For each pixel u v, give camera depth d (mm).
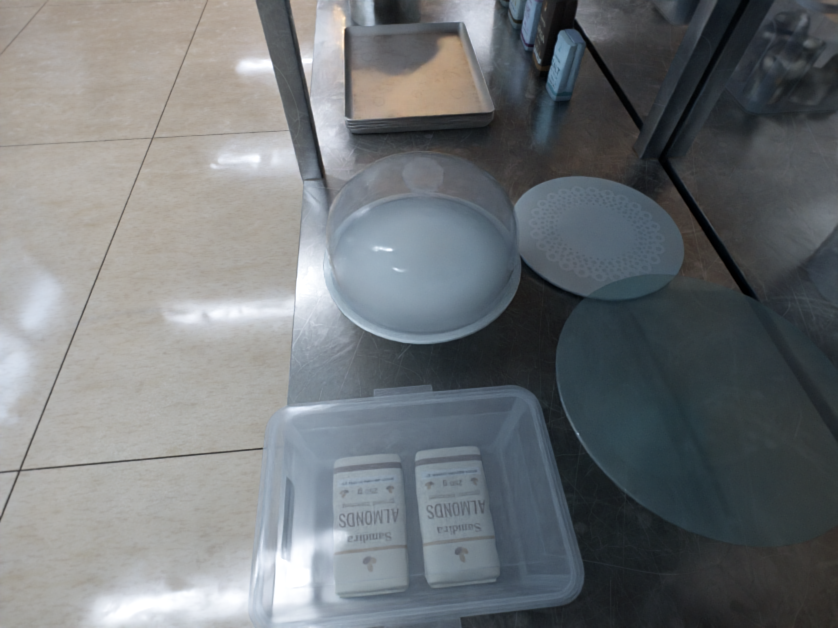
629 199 781
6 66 1459
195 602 626
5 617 616
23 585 637
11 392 806
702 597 459
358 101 936
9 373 828
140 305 915
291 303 917
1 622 613
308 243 740
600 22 1191
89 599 628
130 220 1055
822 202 793
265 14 604
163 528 679
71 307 913
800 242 739
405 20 1164
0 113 1307
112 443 753
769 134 908
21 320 895
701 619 448
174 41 1554
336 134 910
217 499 703
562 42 900
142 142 1226
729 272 730
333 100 981
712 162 857
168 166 1168
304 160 796
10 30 1602
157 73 1433
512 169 847
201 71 1439
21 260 985
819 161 859
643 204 774
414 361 614
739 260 717
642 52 1099
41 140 1232
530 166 851
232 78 1415
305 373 604
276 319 895
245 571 647
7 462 736
